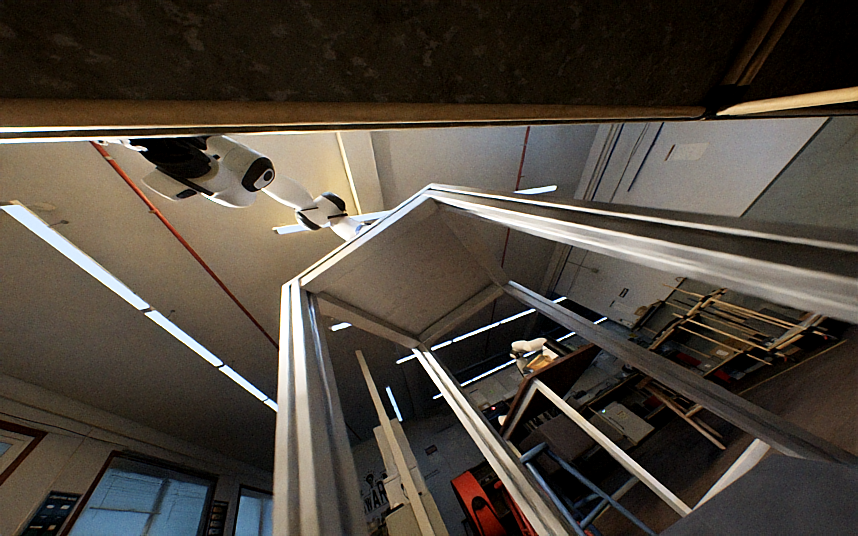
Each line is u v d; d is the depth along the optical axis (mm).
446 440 6027
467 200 321
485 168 2812
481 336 5395
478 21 311
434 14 288
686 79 530
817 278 108
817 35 638
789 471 218
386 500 5044
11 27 188
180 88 241
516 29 334
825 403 1019
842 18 640
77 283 1866
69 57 205
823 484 180
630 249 181
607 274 3881
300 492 151
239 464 4222
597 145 3264
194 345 2348
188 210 1887
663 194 2912
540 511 341
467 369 5143
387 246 465
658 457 2004
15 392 2025
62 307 1915
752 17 504
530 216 235
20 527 1761
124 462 2572
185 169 389
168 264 2045
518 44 347
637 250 178
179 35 222
